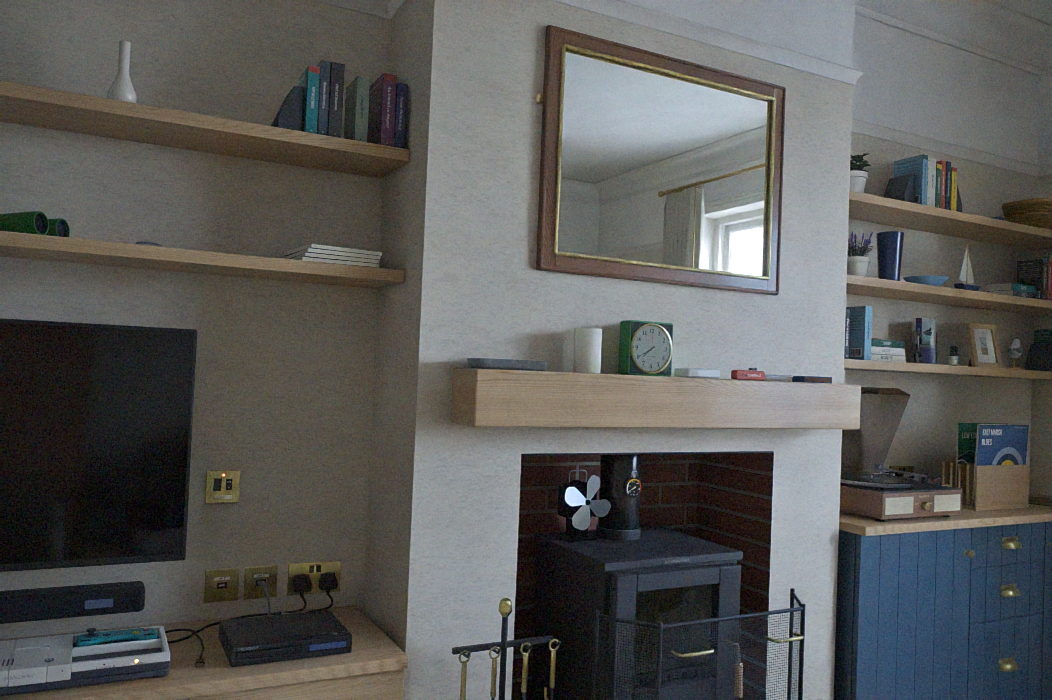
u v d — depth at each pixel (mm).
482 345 2128
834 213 2717
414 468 2041
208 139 2030
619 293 2324
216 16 2173
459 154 2100
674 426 2224
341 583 2320
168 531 1973
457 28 2099
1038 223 3516
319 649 1886
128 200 2074
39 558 1850
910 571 2789
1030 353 3618
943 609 2867
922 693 2815
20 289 1966
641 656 2526
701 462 2893
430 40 2085
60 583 2002
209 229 2163
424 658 2051
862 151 3297
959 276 3572
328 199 2307
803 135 2654
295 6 2268
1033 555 3108
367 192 2359
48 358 1860
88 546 1895
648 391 2185
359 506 2345
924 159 3127
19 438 1833
